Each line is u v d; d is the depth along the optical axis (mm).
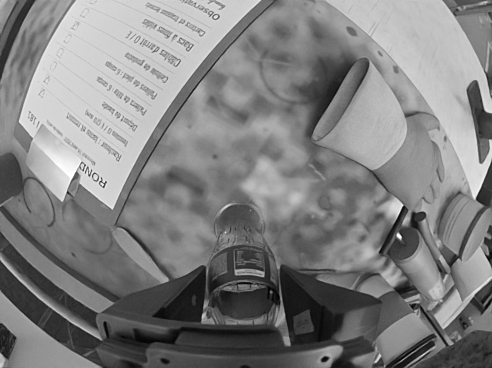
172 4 140
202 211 218
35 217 207
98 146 183
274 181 212
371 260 264
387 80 180
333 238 242
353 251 253
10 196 163
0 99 135
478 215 177
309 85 181
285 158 204
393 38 198
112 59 154
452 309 398
